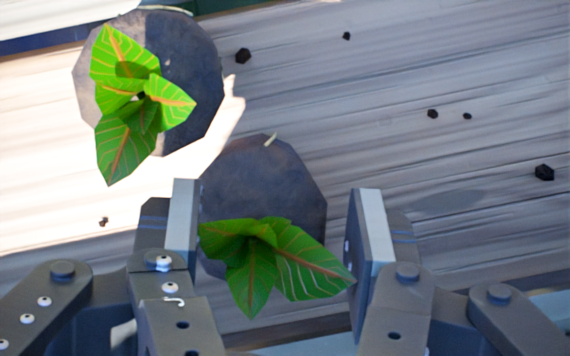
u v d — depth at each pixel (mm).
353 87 328
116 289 236
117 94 258
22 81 327
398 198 336
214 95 282
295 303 345
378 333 212
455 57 326
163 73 280
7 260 341
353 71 327
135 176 334
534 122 331
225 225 262
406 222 272
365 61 326
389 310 219
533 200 337
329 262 259
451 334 236
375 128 331
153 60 255
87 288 228
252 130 331
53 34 788
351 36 324
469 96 329
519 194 336
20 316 216
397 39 324
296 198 289
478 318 233
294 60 326
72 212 337
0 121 330
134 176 334
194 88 281
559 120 331
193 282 248
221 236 265
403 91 328
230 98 328
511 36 324
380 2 322
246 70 326
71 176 334
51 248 340
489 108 330
